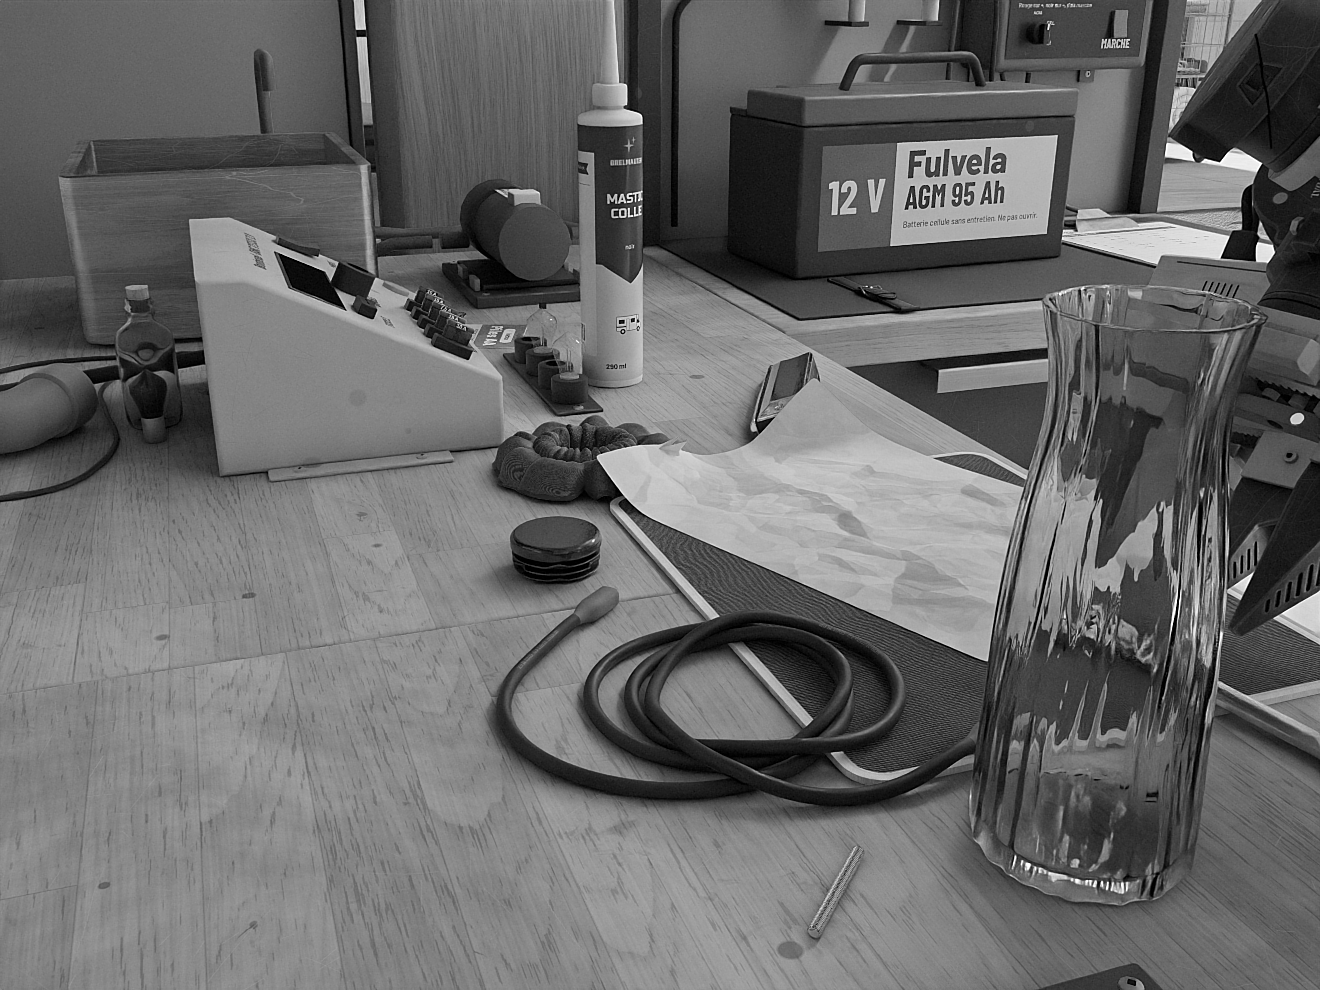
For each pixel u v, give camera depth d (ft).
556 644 2.052
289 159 4.614
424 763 1.755
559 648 2.061
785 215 4.587
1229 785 1.709
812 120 4.403
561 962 1.398
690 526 2.494
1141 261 4.878
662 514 2.548
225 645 2.069
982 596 2.207
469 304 4.290
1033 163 4.796
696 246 5.201
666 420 3.145
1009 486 2.696
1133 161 5.955
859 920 1.461
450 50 5.548
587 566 2.294
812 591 2.231
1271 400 1.539
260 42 5.385
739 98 5.246
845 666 1.894
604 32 3.139
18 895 1.499
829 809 1.658
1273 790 1.699
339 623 2.141
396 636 2.098
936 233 4.740
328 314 2.725
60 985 1.364
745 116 4.789
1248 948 1.419
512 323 4.049
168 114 5.365
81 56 5.190
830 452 2.918
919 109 4.542
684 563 2.339
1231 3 30.004
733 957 1.405
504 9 5.562
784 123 4.532
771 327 4.006
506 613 2.176
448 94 5.608
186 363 3.282
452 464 2.854
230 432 2.742
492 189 4.506
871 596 2.208
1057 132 4.791
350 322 2.746
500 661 2.021
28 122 5.209
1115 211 6.026
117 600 2.220
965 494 2.653
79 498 2.661
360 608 2.192
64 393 2.959
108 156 4.421
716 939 1.432
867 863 1.556
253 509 2.607
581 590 2.259
